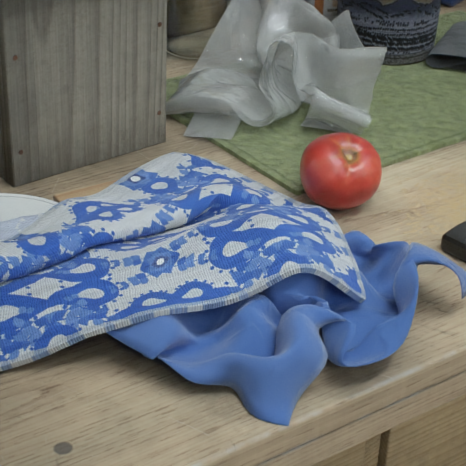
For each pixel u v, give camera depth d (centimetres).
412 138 103.3
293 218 79.7
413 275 74.8
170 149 100.4
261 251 75.5
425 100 110.9
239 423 68.5
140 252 78.4
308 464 71.6
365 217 91.1
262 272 74.2
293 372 69.0
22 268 76.4
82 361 73.2
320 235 78.9
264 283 73.4
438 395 77.0
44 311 73.8
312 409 69.9
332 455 72.8
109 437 66.9
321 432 70.8
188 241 77.7
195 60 118.8
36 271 78.4
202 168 93.4
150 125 99.7
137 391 70.8
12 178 92.8
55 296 74.6
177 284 74.9
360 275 78.4
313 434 70.4
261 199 89.3
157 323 71.8
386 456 83.7
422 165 99.6
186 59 119.0
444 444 87.5
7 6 85.8
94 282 76.1
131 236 81.9
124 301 73.8
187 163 94.1
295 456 70.5
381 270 80.4
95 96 94.6
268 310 74.6
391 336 72.9
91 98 94.4
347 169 88.6
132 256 78.0
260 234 76.4
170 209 84.7
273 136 102.6
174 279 75.4
